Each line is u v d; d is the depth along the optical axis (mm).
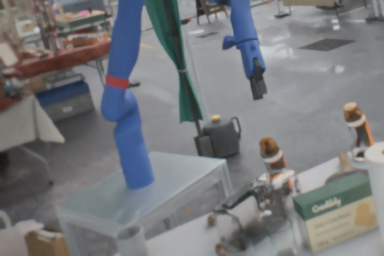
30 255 2485
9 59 5873
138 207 1610
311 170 1631
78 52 6031
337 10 9542
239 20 1621
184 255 1318
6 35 8805
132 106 1733
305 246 1240
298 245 1250
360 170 1526
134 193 1719
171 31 3712
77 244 1779
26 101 3857
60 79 8143
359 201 1226
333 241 1216
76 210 1689
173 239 1406
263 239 1309
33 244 2445
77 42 6352
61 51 6269
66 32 12858
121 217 1569
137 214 1565
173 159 1942
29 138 3864
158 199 1635
